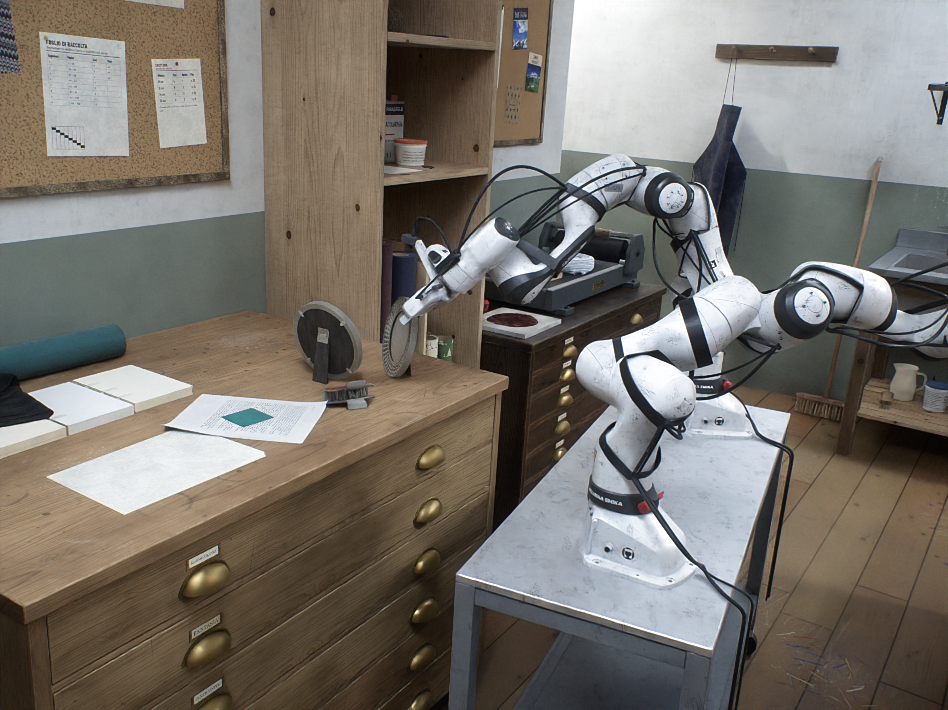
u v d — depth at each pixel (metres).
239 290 2.605
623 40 4.995
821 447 4.249
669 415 1.503
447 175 2.614
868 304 1.687
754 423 2.329
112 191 2.194
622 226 5.244
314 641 1.775
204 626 1.506
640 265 3.757
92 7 2.044
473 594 1.589
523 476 3.048
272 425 1.814
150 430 1.762
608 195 2.027
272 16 2.432
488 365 3.004
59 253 2.113
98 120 2.109
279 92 2.479
